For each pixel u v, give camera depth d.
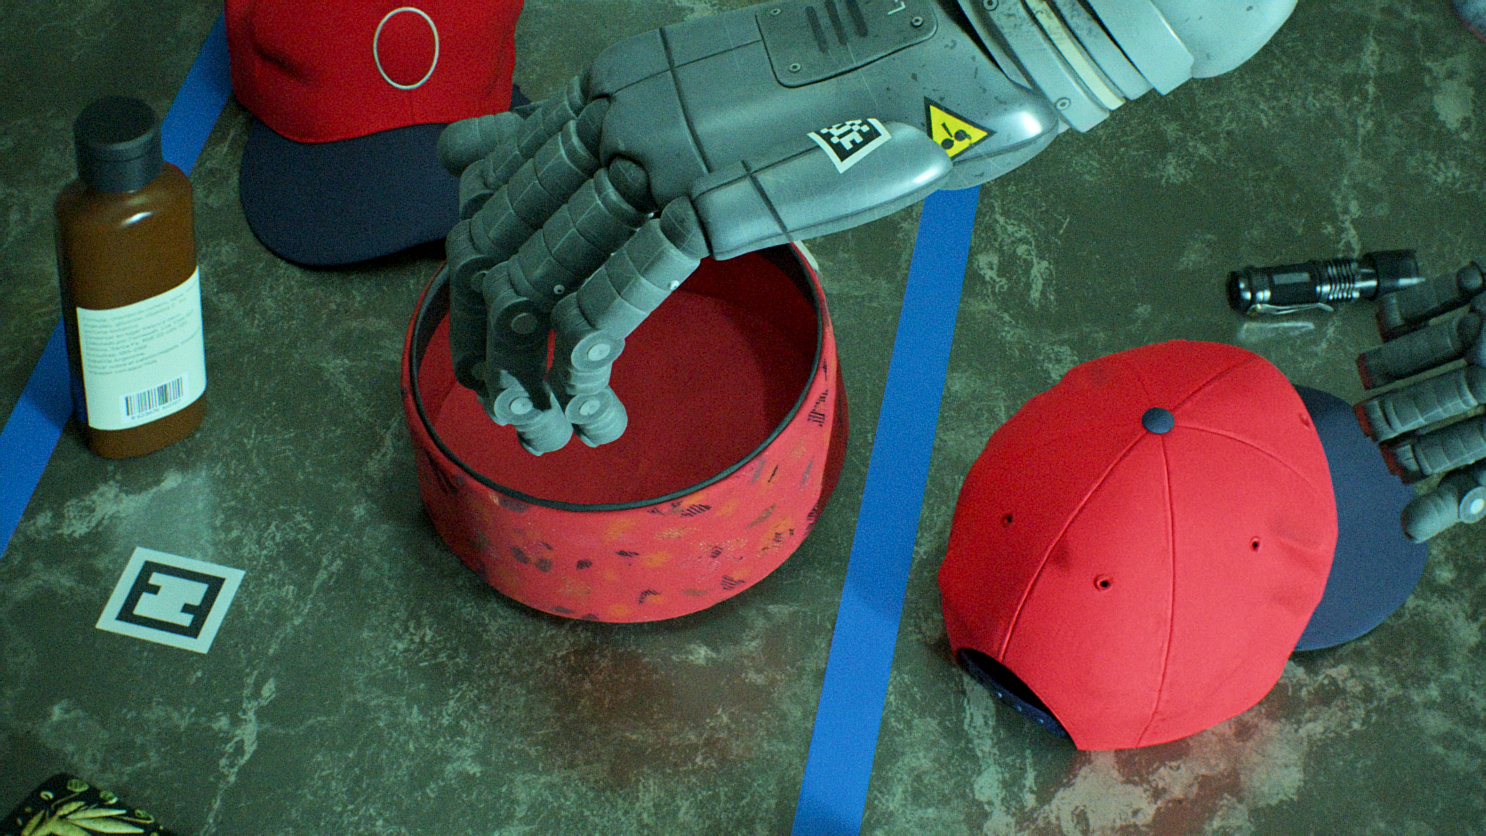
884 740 1.251
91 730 1.220
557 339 0.689
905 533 1.347
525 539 1.240
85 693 1.236
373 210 1.447
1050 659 1.211
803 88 0.676
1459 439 1.124
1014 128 0.675
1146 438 1.213
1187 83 1.633
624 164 0.679
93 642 1.258
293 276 1.451
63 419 1.362
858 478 1.372
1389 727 1.276
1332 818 1.234
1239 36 0.669
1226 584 1.203
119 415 1.323
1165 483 1.203
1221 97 1.625
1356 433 1.370
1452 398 1.119
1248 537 1.207
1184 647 1.206
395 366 1.407
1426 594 1.340
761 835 1.207
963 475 1.379
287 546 1.311
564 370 0.689
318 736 1.229
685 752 1.238
